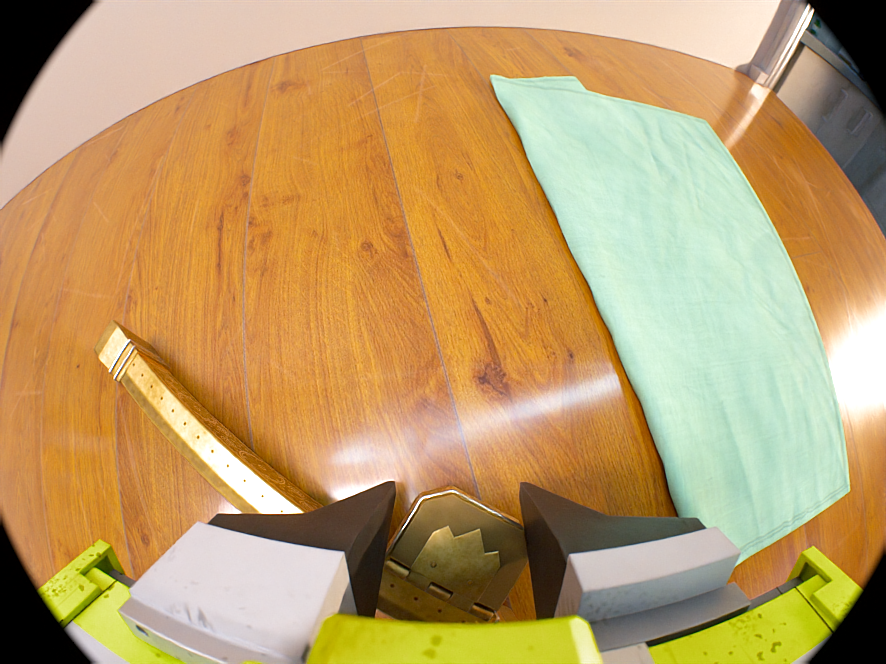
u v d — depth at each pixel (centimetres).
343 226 19.8
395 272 18.7
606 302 17.5
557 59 29.9
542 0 29.9
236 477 11.5
